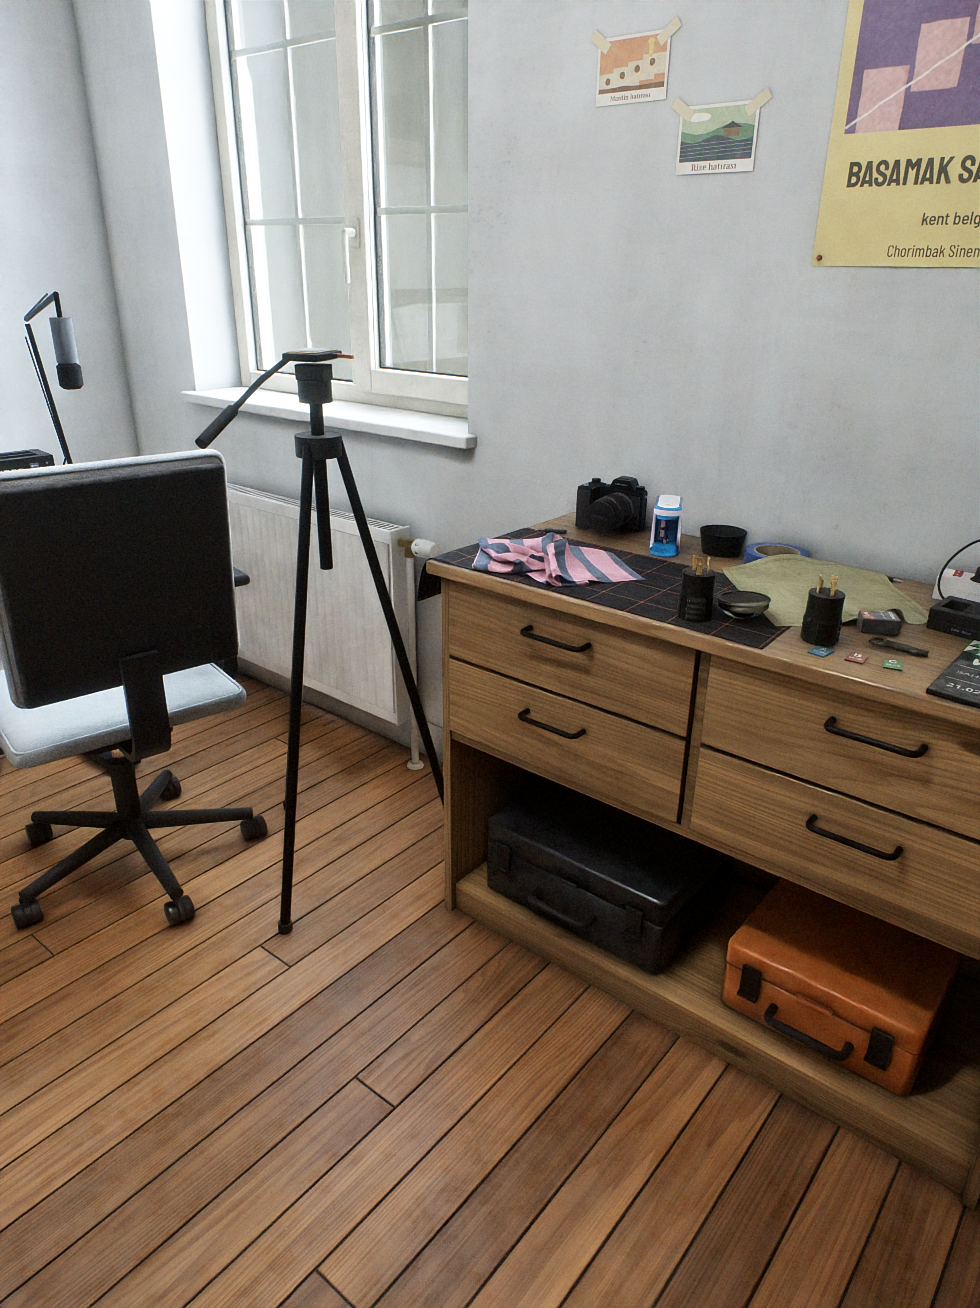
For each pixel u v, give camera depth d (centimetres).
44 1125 144.3
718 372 166.5
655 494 182.9
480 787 189.2
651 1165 139.3
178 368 274.8
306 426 245.2
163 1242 127.6
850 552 161.2
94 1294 120.8
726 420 168.4
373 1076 153.9
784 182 149.3
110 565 155.8
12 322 262.8
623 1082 153.5
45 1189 134.4
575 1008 168.7
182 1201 133.0
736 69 148.6
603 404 184.1
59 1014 165.6
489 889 189.7
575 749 154.9
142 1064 155.6
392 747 259.2
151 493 155.2
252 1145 141.6
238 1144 141.7
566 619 147.3
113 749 183.2
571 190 174.0
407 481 227.0
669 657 136.7
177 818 207.2
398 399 242.7
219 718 274.3
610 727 148.4
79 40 256.2
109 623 159.9
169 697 183.6
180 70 243.3
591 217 173.1
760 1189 135.9
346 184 231.0
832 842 128.7
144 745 171.1
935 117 133.1
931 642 128.5
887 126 137.3
